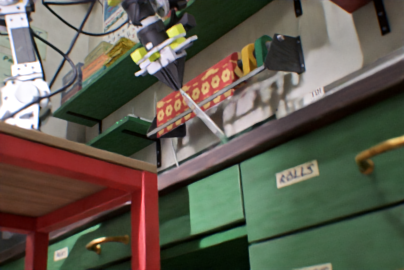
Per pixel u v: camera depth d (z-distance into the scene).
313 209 0.702
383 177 0.632
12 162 0.704
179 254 0.933
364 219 0.639
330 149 0.703
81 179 0.784
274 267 0.731
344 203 0.667
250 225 0.786
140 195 0.838
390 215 0.614
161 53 1.070
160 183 0.954
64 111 2.159
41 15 2.441
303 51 1.428
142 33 1.069
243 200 0.816
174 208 0.942
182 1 1.111
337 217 0.670
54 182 0.882
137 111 2.049
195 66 1.812
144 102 2.023
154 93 1.900
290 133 0.746
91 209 0.935
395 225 0.606
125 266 1.057
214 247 0.892
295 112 0.736
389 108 0.648
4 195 0.931
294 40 1.442
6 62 2.219
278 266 0.726
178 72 1.073
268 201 0.769
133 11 1.066
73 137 2.314
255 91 1.542
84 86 2.069
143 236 0.806
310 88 1.378
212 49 1.757
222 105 1.647
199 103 1.471
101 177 0.784
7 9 0.990
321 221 0.688
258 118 1.505
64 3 1.106
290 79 1.442
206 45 1.768
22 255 1.413
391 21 1.231
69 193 0.942
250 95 1.555
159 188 0.953
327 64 1.351
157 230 0.829
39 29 2.400
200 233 0.879
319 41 1.392
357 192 0.656
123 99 2.092
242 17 1.635
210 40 1.742
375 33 1.258
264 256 0.750
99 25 2.518
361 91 0.658
